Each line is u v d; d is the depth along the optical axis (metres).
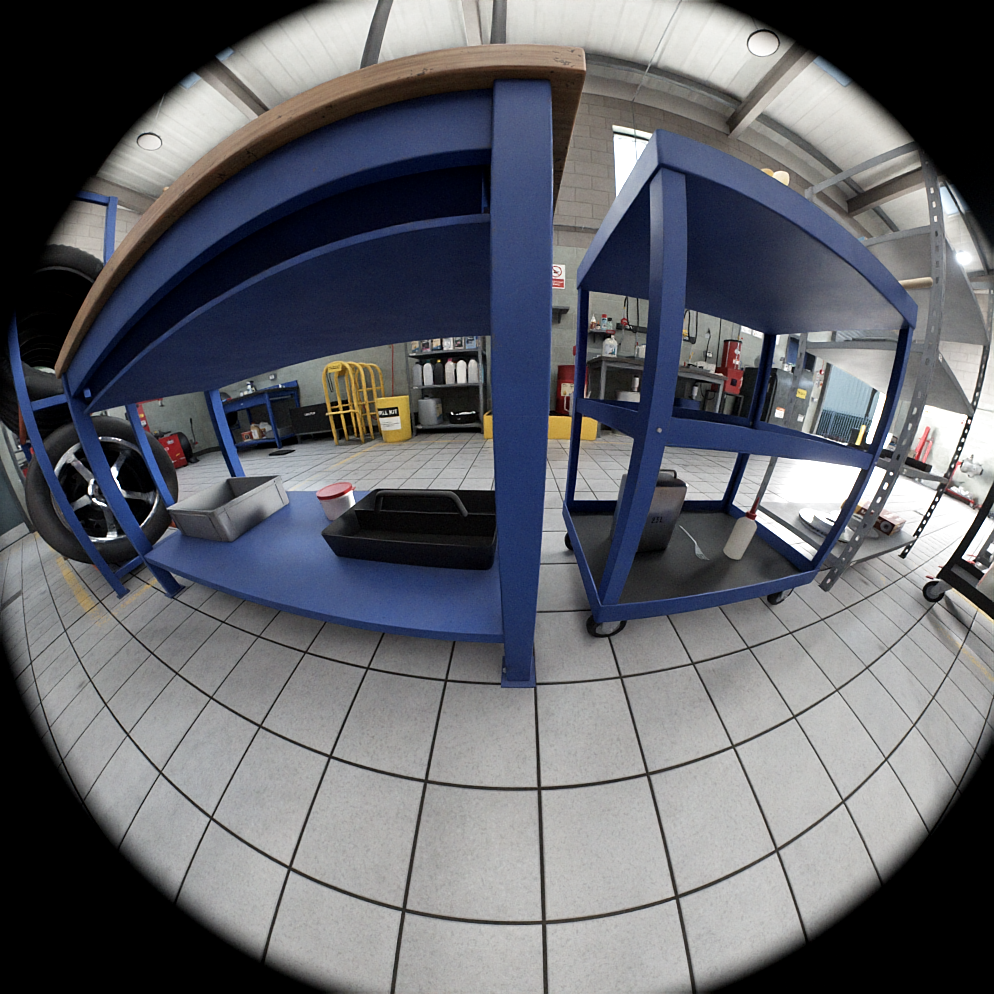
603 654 0.484
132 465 0.497
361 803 0.197
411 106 0.067
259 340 0.308
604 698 0.391
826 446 0.266
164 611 0.370
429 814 0.204
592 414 0.497
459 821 0.201
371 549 0.464
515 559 0.268
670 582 0.503
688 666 0.426
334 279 0.195
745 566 0.522
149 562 0.356
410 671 0.438
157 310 0.137
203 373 0.360
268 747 0.223
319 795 0.188
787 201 0.106
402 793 0.227
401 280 0.237
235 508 0.507
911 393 0.377
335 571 0.448
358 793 0.210
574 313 2.563
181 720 0.175
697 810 0.178
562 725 0.349
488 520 0.564
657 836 0.160
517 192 0.113
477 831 0.189
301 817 0.147
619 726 0.336
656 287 0.202
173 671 0.248
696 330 2.377
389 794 0.221
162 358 0.183
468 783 0.256
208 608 0.447
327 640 0.471
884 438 0.240
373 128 0.075
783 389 2.199
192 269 0.108
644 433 0.274
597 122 1.232
